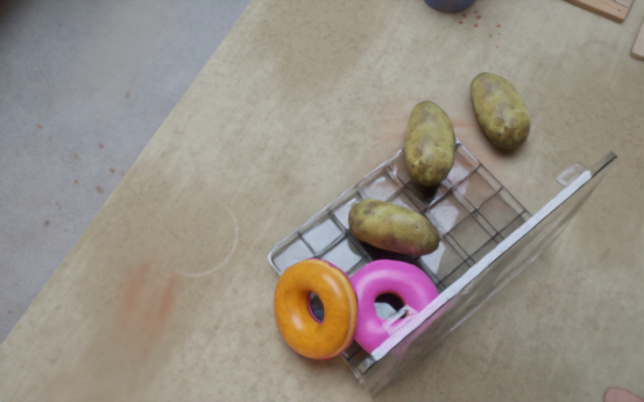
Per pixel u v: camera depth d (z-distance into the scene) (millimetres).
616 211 602
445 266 584
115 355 561
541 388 540
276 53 686
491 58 676
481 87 618
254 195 619
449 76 668
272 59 683
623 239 591
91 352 562
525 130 595
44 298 583
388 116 650
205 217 611
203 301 578
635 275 577
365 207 540
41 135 1529
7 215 1447
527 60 673
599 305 567
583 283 575
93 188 1469
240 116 655
